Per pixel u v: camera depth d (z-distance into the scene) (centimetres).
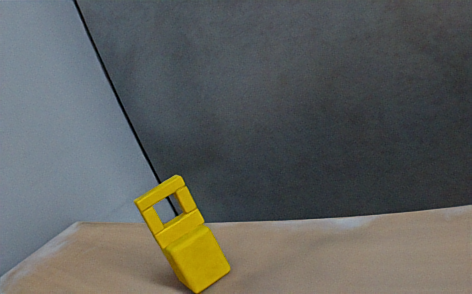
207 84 27.1
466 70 16.3
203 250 12.7
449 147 18.7
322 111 22.7
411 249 10.0
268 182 28.0
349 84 20.9
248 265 13.3
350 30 19.3
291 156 25.7
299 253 12.6
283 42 22.1
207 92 27.4
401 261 9.7
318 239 12.9
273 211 29.1
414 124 19.5
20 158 26.9
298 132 24.5
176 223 12.8
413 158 20.4
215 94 27.1
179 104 29.7
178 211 36.6
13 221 25.7
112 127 33.8
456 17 15.5
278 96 24.1
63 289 17.5
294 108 23.8
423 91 18.4
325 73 21.4
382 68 19.2
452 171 19.2
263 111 25.3
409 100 19.1
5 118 26.3
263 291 11.5
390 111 20.1
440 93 17.8
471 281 7.5
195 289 12.6
